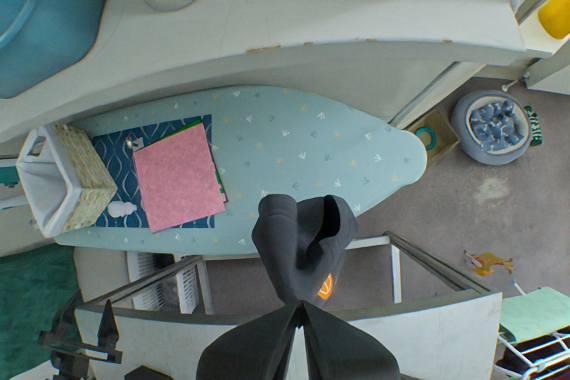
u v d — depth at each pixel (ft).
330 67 1.602
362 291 4.134
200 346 1.506
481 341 1.199
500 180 3.718
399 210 4.051
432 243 3.942
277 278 0.461
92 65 0.438
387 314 1.335
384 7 0.341
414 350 1.279
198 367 0.190
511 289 3.619
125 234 1.723
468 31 0.317
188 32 0.398
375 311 1.417
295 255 0.668
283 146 1.531
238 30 0.381
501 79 3.686
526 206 3.601
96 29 0.427
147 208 1.665
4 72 0.349
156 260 4.700
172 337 1.542
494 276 3.703
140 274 4.358
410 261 4.003
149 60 0.410
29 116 0.481
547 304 2.171
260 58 0.403
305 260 0.718
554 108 3.438
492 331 1.188
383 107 2.424
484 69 3.470
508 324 2.100
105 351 1.086
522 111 3.278
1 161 1.466
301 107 1.515
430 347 1.262
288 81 1.818
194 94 1.636
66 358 0.965
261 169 1.552
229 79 1.722
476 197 3.806
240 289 4.494
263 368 0.189
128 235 1.718
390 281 4.056
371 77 1.744
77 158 1.500
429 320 1.270
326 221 1.198
